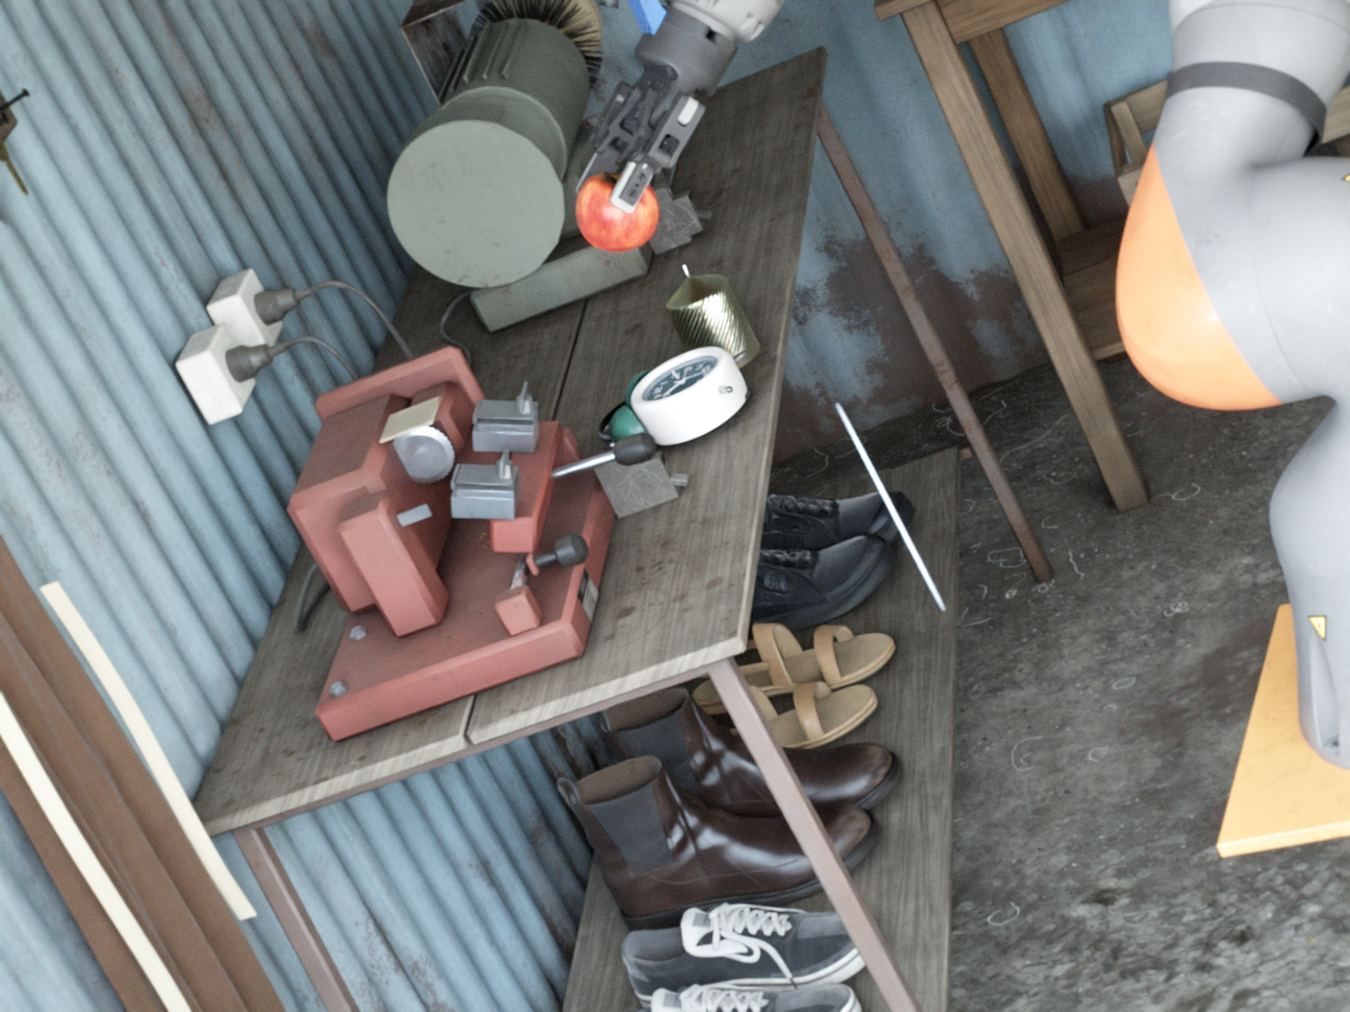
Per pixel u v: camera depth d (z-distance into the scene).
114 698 2.693
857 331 4.874
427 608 2.823
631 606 2.796
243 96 3.627
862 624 3.844
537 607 2.748
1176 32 2.369
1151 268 2.294
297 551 3.302
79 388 2.961
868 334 4.869
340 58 3.997
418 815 3.358
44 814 2.538
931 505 4.044
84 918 2.568
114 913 2.559
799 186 3.554
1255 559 4.070
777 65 3.979
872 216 4.027
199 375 3.163
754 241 3.464
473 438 2.879
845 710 3.644
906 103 4.697
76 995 2.554
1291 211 2.234
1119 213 4.744
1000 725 3.987
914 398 4.909
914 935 3.210
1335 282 2.219
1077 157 4.702
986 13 4.034
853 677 3.713
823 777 3.458
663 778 3.348
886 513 3.975
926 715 3.586
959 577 4.380
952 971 3.566
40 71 3.124
